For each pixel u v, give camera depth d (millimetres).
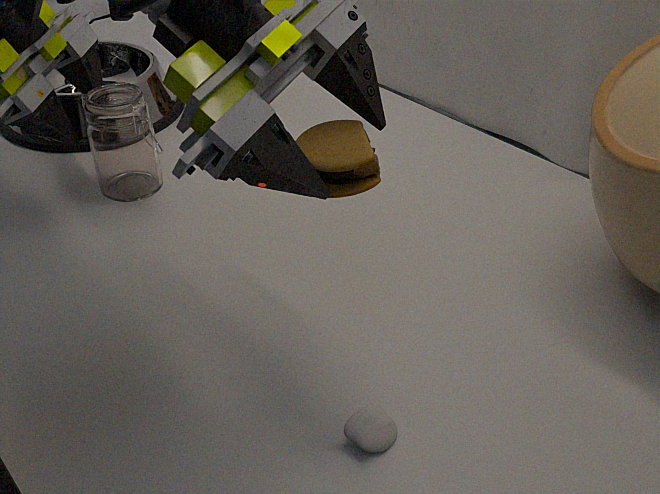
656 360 530
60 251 629
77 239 644
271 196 713
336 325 555
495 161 783
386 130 842
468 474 443
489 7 763
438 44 849
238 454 452
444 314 568
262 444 459
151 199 704
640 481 441
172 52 397
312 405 487
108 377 505
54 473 438
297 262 622
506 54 778
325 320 560
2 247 632
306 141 432
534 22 736
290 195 715
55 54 607
